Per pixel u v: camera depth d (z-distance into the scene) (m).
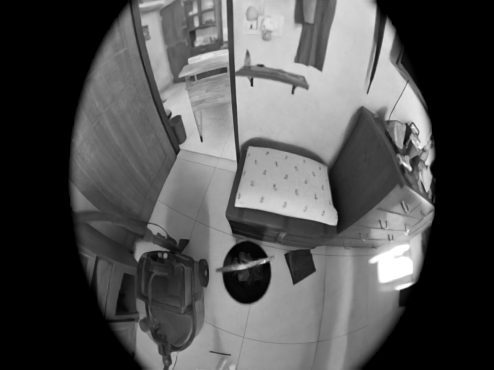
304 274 0.738
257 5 0.305
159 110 0.875
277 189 0.579
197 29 1.722
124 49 0.296
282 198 0.565
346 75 0.390
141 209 0.774
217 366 0.348
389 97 0.310
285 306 0.635
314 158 0.818
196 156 1.288
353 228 0.498
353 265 0.715
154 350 0.311
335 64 0.383
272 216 0.626
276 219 0.618
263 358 0.436
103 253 0.267
